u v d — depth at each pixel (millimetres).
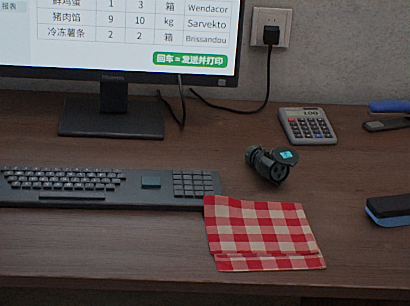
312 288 1569
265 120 2093
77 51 1932
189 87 2174
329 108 2168
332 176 1890
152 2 1890
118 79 1963
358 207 1792
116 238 1648
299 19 2109
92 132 1965
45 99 2114
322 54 2148
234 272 1582
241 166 1902
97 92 2172
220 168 1890
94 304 2439
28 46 1924
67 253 1599
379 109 2054
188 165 1892
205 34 1925
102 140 1961
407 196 1767
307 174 1891
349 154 1977
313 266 1608
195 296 2438
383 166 1941
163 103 2110
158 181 1788
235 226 1697
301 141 1992
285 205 1764
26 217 1688
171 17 1906
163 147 1952
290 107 2112
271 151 1818
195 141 1984
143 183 1778
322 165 1928
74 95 2142
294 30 2120
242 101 2171
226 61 1953
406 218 1738
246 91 2183
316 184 1858
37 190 1744
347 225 1733
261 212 1743
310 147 1994
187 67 1956
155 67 1953
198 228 1693
